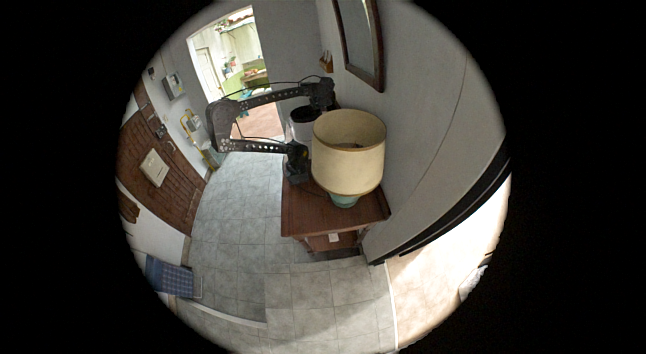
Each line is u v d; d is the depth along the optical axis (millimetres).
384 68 381
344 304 752
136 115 615
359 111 432
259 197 1674
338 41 732
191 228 1414
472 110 129
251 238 1347
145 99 695
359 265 935
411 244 395
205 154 1896
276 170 1925
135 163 682
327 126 486
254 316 813
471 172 160
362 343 491
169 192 1173
